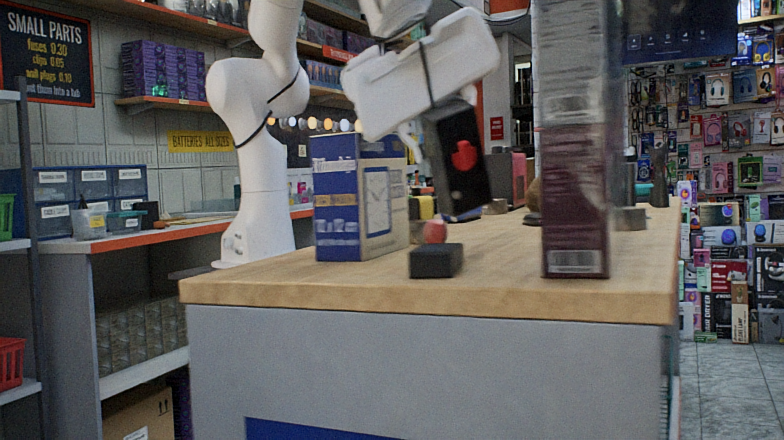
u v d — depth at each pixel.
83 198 2.278
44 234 2.267
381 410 0.696
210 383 0.805
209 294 0.795
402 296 0.675
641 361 0.573
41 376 2.078
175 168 3.158
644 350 0.571
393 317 0.682
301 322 0.736
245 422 0.783
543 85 0.643
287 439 0.756
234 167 3.562
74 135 2.631
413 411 0.679
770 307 4.118
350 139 0.864
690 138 5.758
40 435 2.096
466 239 1.055
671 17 4.708
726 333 4.210
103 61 2.764
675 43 4.728
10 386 2.019
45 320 2.184
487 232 1.141
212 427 0.808
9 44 2.375
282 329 0.749
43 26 2.502
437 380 0.664
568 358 0.602
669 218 1.174
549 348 0.609
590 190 0.632
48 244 2.143
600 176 0.627
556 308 0.603
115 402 2.472
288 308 0.745
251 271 0.851
